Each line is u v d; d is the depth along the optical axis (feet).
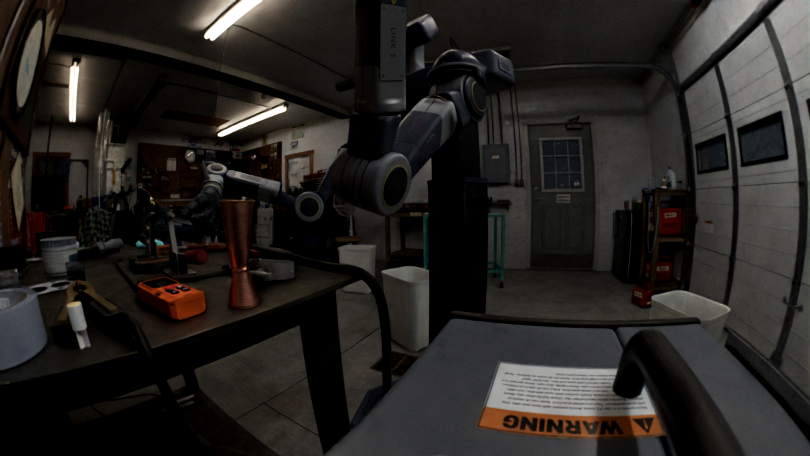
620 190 9.989
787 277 1.578
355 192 1.221
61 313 0.422
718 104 3.710
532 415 0.401
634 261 8.126
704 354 0.378
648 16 4.969
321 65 10.214
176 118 13.550
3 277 0.414
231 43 7.558
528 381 0.512
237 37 7.294
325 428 1.434
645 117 9.105
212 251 2.050
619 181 9.990
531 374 0.537
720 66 3.191
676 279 6.612
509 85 1.967
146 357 0.500
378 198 1.190
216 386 3.787
